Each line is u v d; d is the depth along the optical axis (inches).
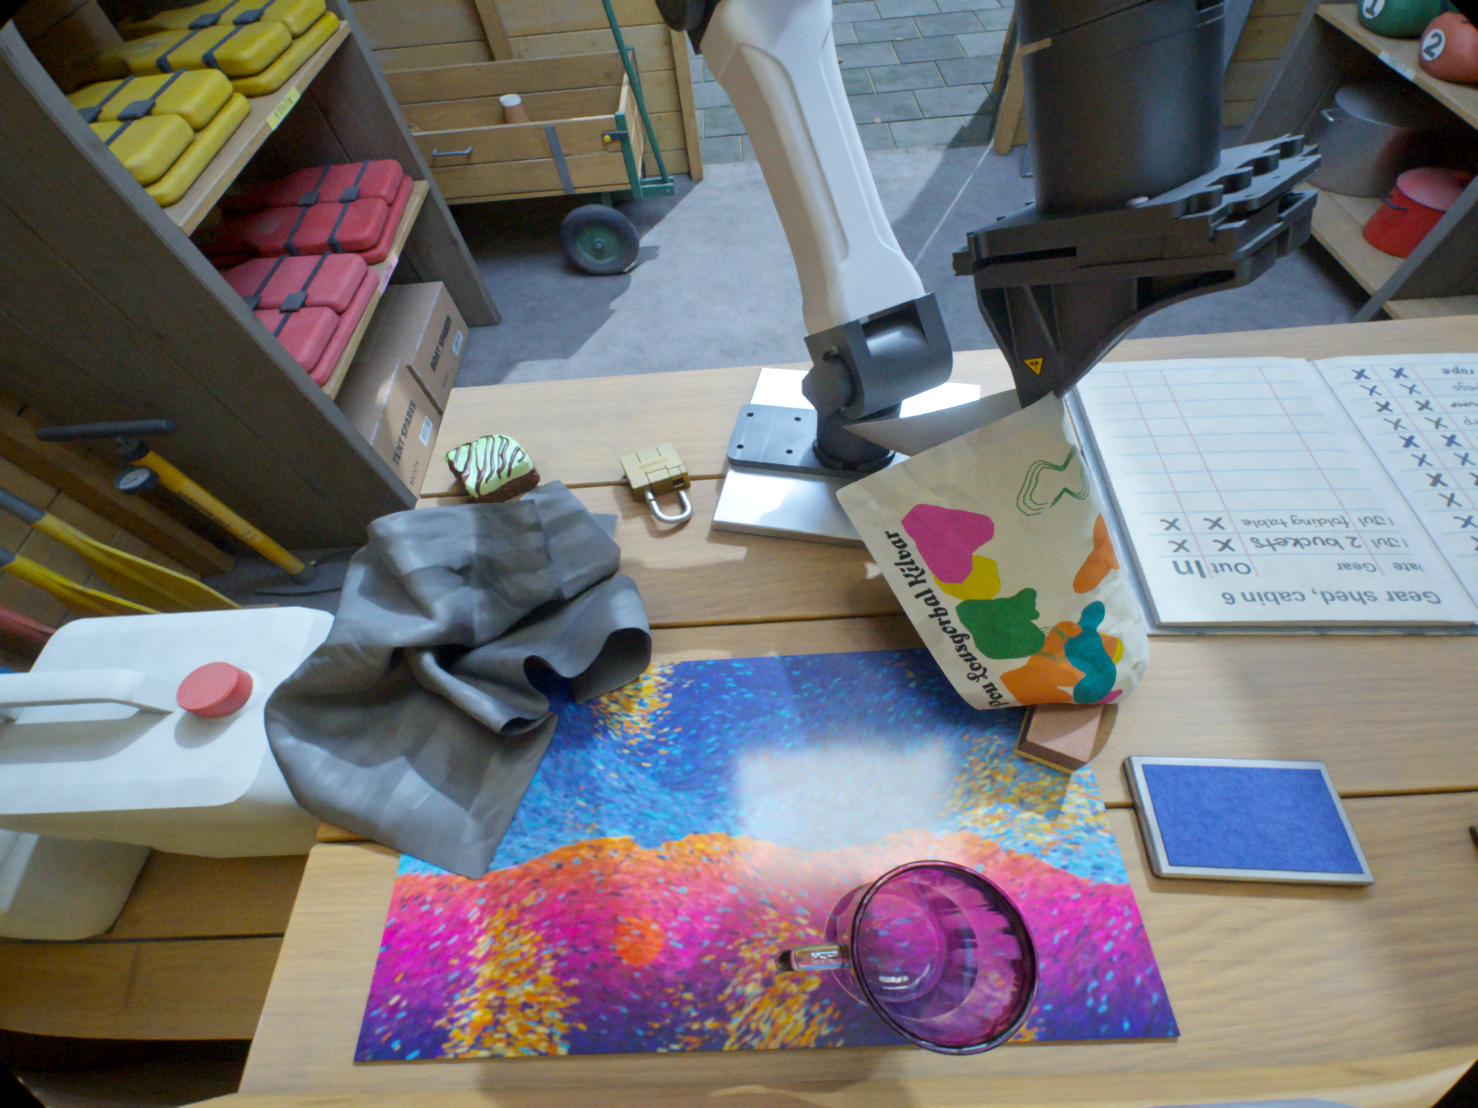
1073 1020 13.34
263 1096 13.28
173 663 23.77
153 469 47.88
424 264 76.81
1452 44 58.32
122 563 48.33
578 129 73.54
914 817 15.74
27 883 26.31
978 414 14.12
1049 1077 12.58
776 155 15.66
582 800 16.50
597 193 83.44
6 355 43.62
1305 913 14.20
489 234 97.45
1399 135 72.49
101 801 21.27
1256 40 90.25
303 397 47.79
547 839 16.03
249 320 42.69
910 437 16.45
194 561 62.64
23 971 29.01
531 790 16.73
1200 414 21.75
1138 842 15.20
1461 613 17.33
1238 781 15.36
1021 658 14.69
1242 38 90.01
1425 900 14.16
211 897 30.33
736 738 17.13
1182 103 8.11
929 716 17.10
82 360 44.21
